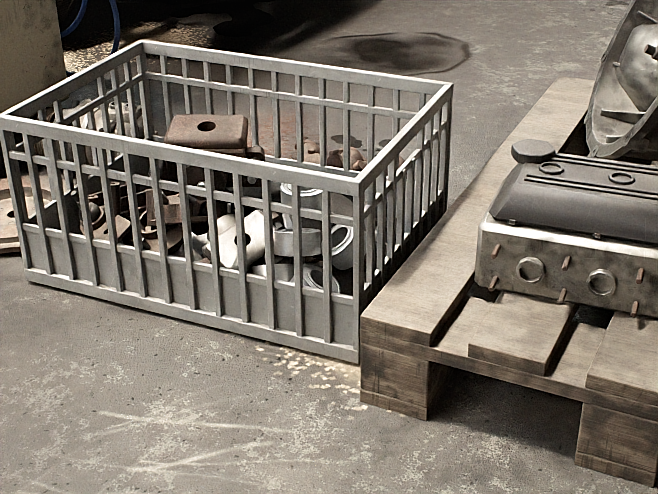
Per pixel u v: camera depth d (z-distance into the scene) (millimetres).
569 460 1302
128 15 3009
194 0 3137
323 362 1493
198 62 2641
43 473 1293
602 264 1306
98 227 1686
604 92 1782
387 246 1522
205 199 1621
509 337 1291
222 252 1566
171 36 2828
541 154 1375
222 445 1336
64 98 2173
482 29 2851
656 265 1280
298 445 1334
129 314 1610
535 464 1296
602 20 2909
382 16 2969
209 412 1395
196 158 1423
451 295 1379
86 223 1573
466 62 2615
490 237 1347
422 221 1649
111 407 1408
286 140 2194
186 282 1553
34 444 1342
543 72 2544
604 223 1293
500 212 1337
